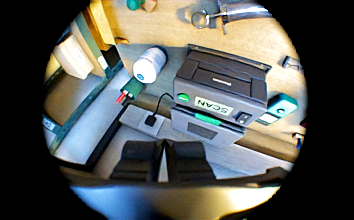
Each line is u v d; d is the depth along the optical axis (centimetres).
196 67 25.5
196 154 7.3
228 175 40.9
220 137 31.0
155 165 10.7
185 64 25.9
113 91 63.5
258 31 20.2
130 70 49.0
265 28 19.1
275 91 29.0
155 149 8.2
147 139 49.1
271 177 5.1
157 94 56.3
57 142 44.4
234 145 42.1
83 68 53.6
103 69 58.6
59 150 45.9
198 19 23.4
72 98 61.8
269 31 19.2
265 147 43.6
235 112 23.5
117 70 68.0
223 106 23.5
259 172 36.6
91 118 54.8
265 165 37.6
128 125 48.7
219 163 39.4
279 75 25.1
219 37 24.7
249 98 21.3
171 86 46.6
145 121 44.5
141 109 51.3
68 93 64.0
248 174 37.6
